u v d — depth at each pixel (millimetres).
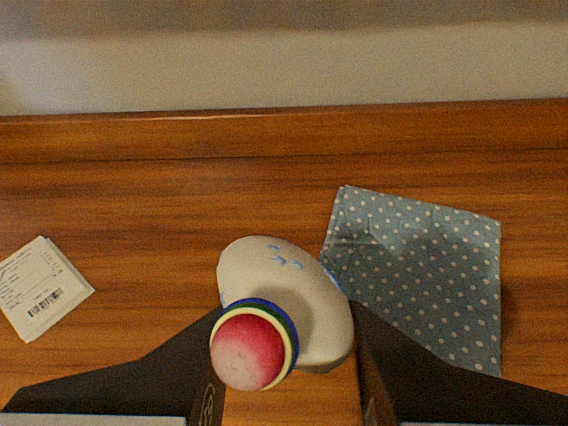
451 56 347
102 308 332
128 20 322
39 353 311
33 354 311
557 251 345
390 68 357
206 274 347
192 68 358
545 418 71
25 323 322
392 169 411
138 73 362
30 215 396
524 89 375
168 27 326
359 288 328
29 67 358
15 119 395
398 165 414
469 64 353
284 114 382
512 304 318
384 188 397
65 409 74
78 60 352
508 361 292
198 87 375
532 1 307
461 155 419
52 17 320
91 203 402
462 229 353
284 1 308
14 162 439
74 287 340
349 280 332
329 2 309
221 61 352
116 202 401
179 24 324
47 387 79
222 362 71
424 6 311
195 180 415
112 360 305
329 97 383
